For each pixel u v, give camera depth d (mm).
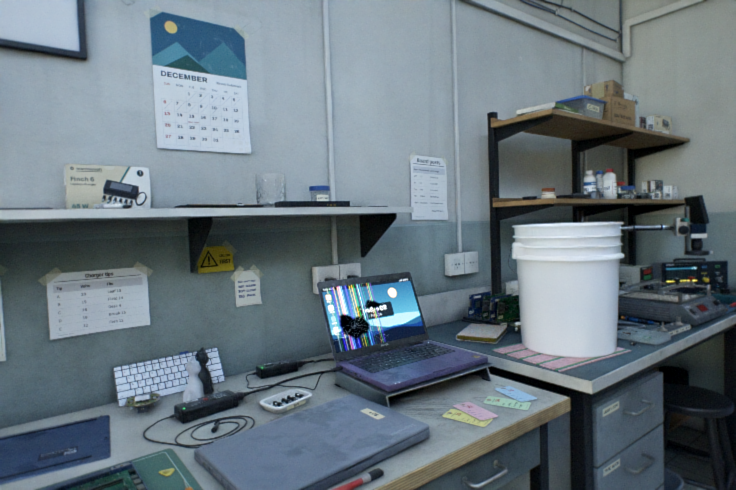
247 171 1319
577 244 1231
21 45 993
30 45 1003
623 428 1243
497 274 1886
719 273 2124
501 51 2006
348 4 1521
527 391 1090
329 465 737
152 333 1173
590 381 1091
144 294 1159
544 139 2212
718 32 2308
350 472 742
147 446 879
